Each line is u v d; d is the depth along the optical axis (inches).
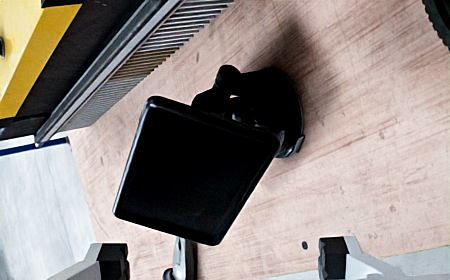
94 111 29.80
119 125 29.64
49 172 184.77
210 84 21.09
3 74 20.85
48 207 195.73
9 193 260.95
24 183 224.83
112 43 19.57
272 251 19.62
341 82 15.26
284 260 19.09
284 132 16.78
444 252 54.87
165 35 20.46
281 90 17.06
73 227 171.75
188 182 15.38
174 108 13.49
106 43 20.20
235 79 16.94
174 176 15.28
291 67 16.95
